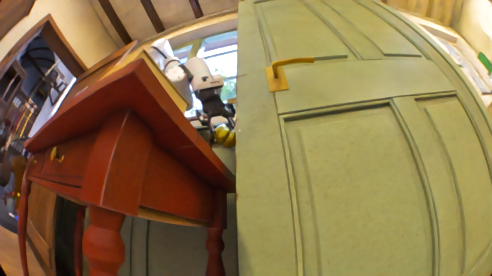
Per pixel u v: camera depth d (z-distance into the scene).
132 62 0.159
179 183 0.312
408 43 0.475
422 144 0.271
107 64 1.167
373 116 0.356
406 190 0.245
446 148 0.240
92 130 0.223
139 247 0.542
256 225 0.294
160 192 0.249
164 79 0.225
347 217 0.263
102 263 0.095
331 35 0.596
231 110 0.580
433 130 0.286
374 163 0.300
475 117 0.208
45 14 0.531
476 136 0.194
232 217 0.575
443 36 1.100
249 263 0.256
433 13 1.200
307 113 0.405
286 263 0.242
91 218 0.118
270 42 0.644
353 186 0.291
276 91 0.463
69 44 1.084
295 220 0.286
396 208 0.236
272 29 0.693
